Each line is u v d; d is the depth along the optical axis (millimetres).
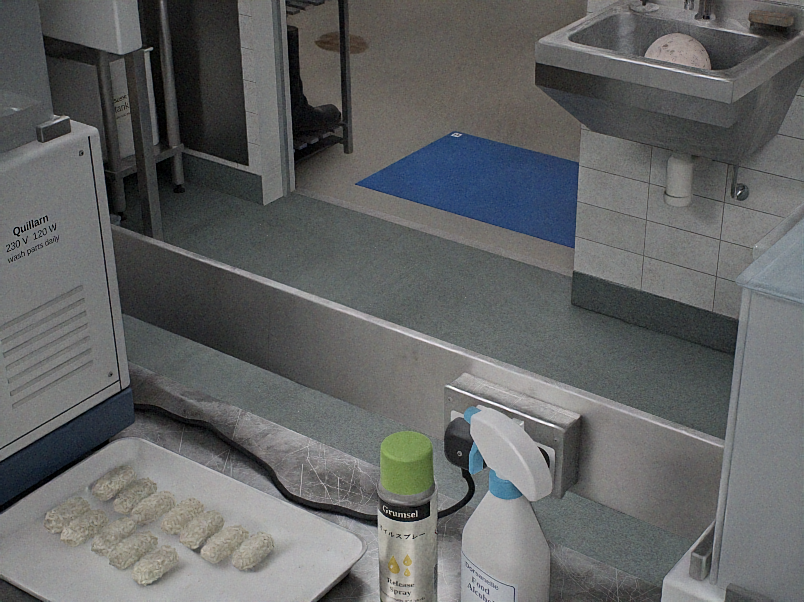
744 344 3462
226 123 4280
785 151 3199
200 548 1494
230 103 4235
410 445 1326
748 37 3034
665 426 1335
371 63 5510
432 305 3745
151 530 1523
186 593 1430
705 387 3365
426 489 1331
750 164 3265
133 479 1587
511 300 3764
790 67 3006
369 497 1573
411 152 4695
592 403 1378
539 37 5774
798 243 3271
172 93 4265
